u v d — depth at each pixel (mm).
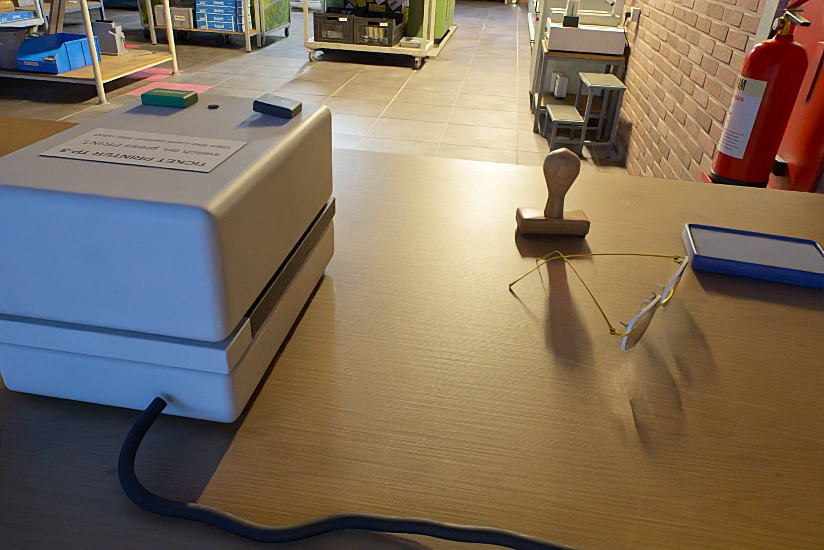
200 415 312
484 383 360
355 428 323
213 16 6360
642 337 411
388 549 261
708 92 2377
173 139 336
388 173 666
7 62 4387
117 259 272
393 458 306
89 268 277
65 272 280
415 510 279
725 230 543
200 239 261
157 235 263
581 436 326
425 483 293
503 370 372
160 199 264
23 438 306
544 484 296
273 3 6854
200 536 262
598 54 4017
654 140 3083
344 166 680
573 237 544
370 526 264
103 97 4370
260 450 306
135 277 276
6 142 697
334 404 338
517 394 353
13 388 324
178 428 317
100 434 311
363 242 516
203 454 302
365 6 6402
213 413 309
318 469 297
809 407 355
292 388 349
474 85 5533
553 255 511
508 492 290
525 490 292
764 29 1866
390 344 390
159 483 285
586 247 528
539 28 4623
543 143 4054
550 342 400
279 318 361
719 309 447
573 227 537
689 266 505
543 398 351
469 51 7156
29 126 753
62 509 270
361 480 293
